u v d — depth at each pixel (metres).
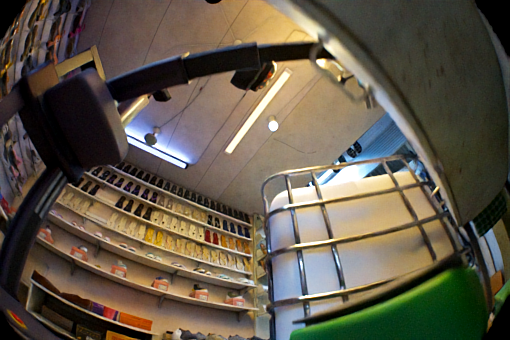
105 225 1.771
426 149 0.260
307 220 0.885
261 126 2.197
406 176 0.921
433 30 0.132
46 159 0.512
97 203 1.945
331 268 0.700
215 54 0.542
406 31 0.144
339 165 1.040
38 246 1.209
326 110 2.036
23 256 0.320
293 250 0.766
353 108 1.999
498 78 0.126
